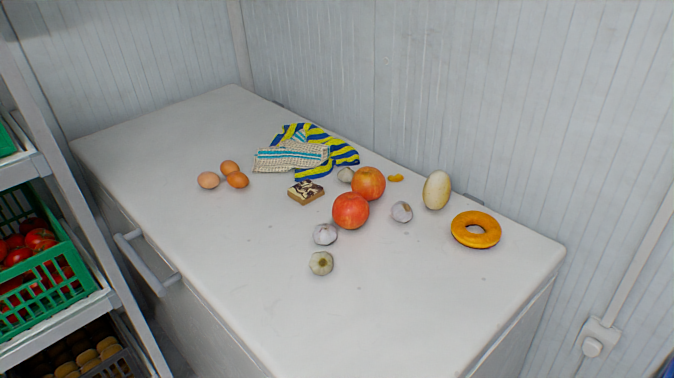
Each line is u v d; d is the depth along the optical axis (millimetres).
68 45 1305
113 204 1232
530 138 975
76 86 1364
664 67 733
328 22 1287
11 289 1067
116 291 1167
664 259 875
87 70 1367
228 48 1669
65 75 1333
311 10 1321
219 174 1175
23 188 1302
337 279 861
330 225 932
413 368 704
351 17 1210
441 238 941
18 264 1005
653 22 719
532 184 1022
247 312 807
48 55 1280
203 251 941
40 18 1231
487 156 1083
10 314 1056
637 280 938
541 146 962
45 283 1130
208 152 1269
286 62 1538
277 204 1060
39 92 1303
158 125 1418
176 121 1435
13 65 809
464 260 887
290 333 766
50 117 1350
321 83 1441
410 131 1241
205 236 979
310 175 1136
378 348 735
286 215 1025
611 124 836
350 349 736
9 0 1167
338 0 1218
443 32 1018
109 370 1315
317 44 1368
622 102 806
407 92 1184
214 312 845
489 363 831
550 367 1247
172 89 1583
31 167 904
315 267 854
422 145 1230
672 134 768
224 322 818
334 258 907
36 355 1468
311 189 1074
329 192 1089
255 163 1205
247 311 808
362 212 934
